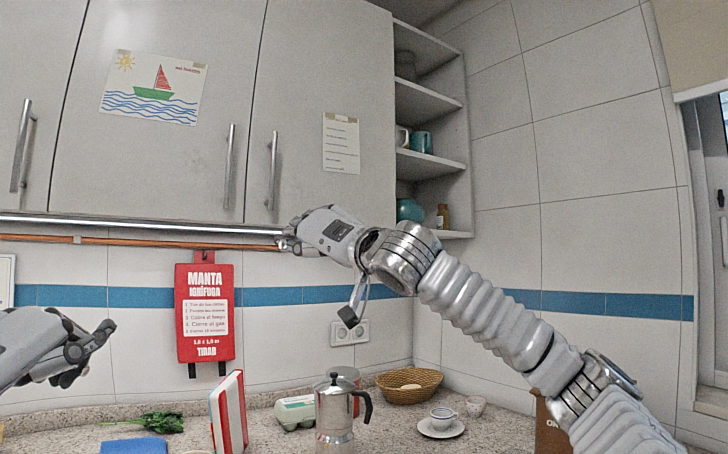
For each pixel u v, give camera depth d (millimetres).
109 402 741
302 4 797
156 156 599
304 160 782
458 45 1209
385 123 923
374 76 913
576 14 793
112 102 545
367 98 894
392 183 922
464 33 1181
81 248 742
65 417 660
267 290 1043
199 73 648
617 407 233
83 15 505
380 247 400
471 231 1125
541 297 911
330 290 1166
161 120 604
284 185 752
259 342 1015
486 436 796
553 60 878
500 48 1044
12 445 568
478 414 916
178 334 839
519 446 718
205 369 913
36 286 666
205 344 877
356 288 437
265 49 737
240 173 697
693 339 551
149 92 588
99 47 525
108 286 780
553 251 889
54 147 483
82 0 503
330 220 514
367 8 918
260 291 1030
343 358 1175
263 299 1034
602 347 736
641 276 669
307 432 846
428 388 1043
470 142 1157
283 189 750
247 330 997
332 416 703
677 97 574
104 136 539
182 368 875
